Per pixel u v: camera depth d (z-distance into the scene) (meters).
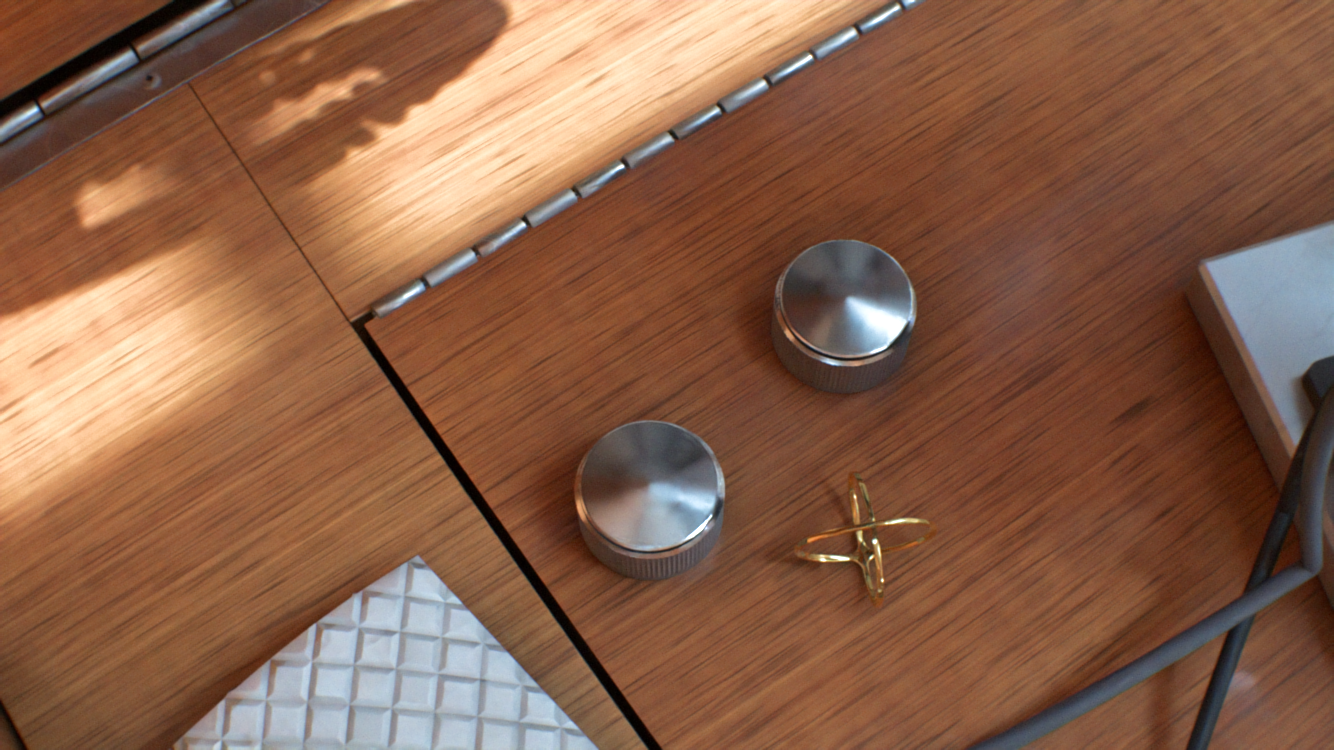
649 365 0.353
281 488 0.343
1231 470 0.344
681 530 0.322
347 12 0.389
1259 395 0.336
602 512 0.324
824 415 0.349
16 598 0.334
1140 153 0.373
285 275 0.362
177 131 0.377
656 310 0.358
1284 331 0.340
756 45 0.385
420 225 0.367
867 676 0.328
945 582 0.335
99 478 0.344
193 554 0.338
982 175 0.371
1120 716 0.324
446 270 0.361
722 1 0.390
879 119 0.377
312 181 0.371
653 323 0.357
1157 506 0.341
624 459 0.328
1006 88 0.380
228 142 0.376
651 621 0.332
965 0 0.390
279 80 0.382
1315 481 0.270
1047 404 0.350
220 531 0.340
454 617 0.321
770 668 0.328
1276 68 0.383
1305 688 0.325
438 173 0.372
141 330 0.357
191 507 0.342
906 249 0.364
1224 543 0.338
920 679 0.327
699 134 0.375
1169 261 0.363
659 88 0.380
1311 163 0.373
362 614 0.316
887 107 0.378
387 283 0.361
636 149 0.372
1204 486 0.342
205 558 0.337
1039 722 0.317
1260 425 0.340
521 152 0.374
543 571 0.336
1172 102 0.379
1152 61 0.383
